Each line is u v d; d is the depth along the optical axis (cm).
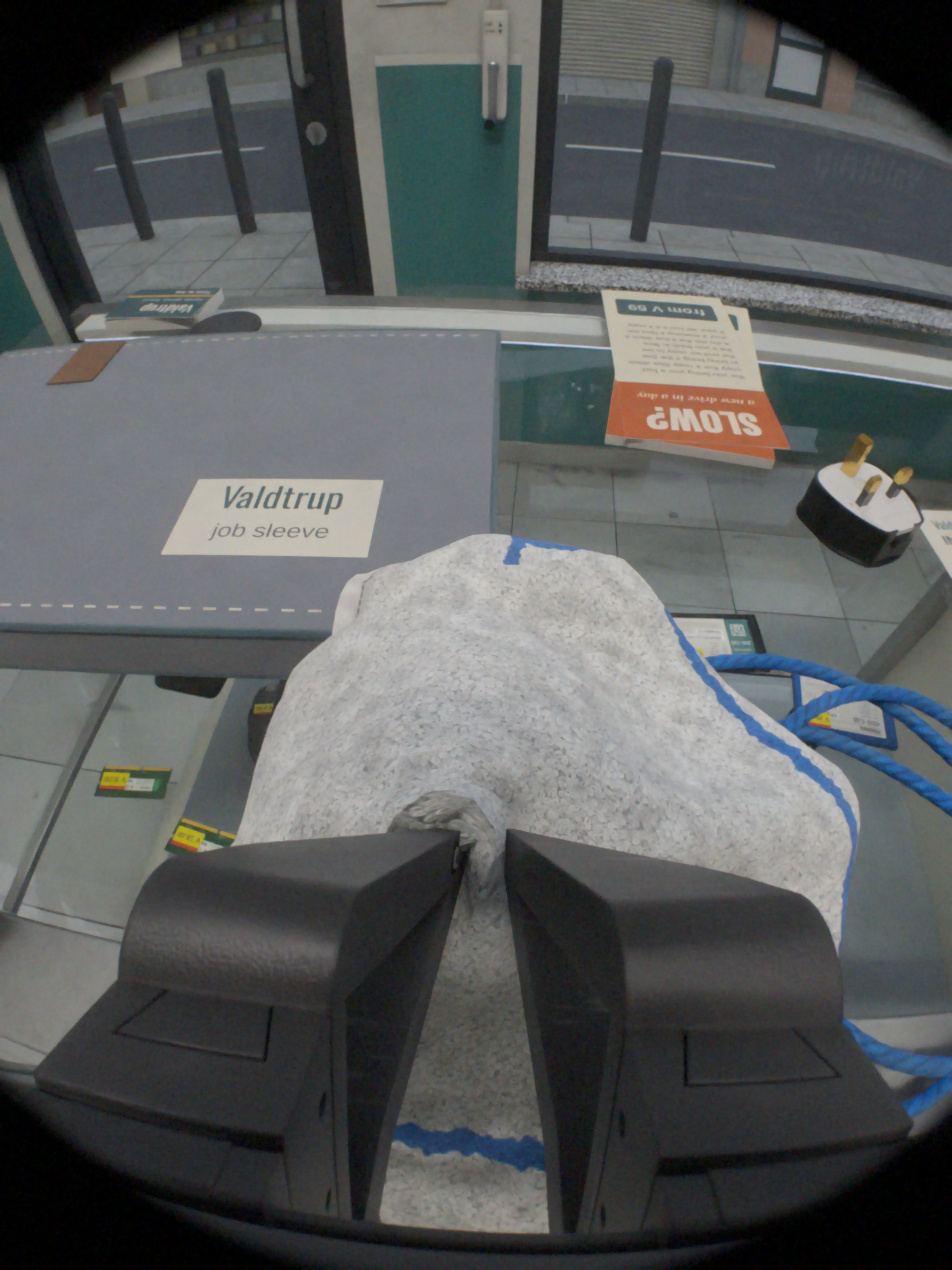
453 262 139.3
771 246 314.7
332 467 27.7
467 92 109.5
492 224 131.3
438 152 119.6
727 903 5.1
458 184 124.8
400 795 11.1
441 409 30.7
